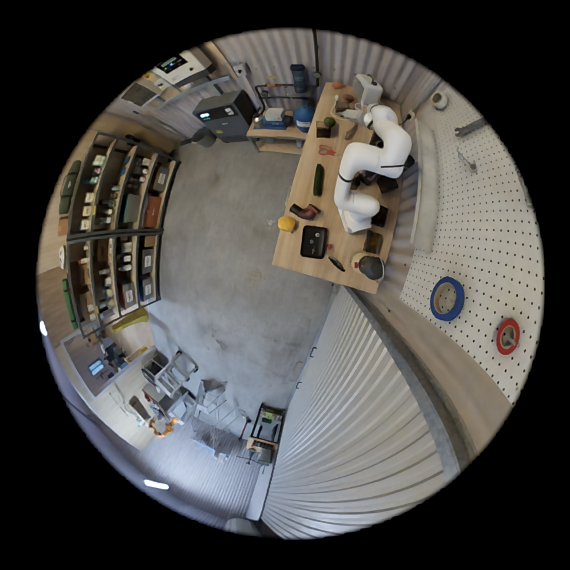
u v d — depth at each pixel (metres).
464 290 0.225
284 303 1.857
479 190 0.136
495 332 0.100
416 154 0.459
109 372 2.426
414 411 0.236
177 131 1.172
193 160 1.559
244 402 2.459
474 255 0.196
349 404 0.596
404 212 0.630
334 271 0.815
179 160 1.570
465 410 0.099
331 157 0.669
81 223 0.450
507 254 0.082
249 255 1.780
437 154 0.276
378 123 0.245
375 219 0.677
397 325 0.550
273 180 1.547
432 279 0.367
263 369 2.148
